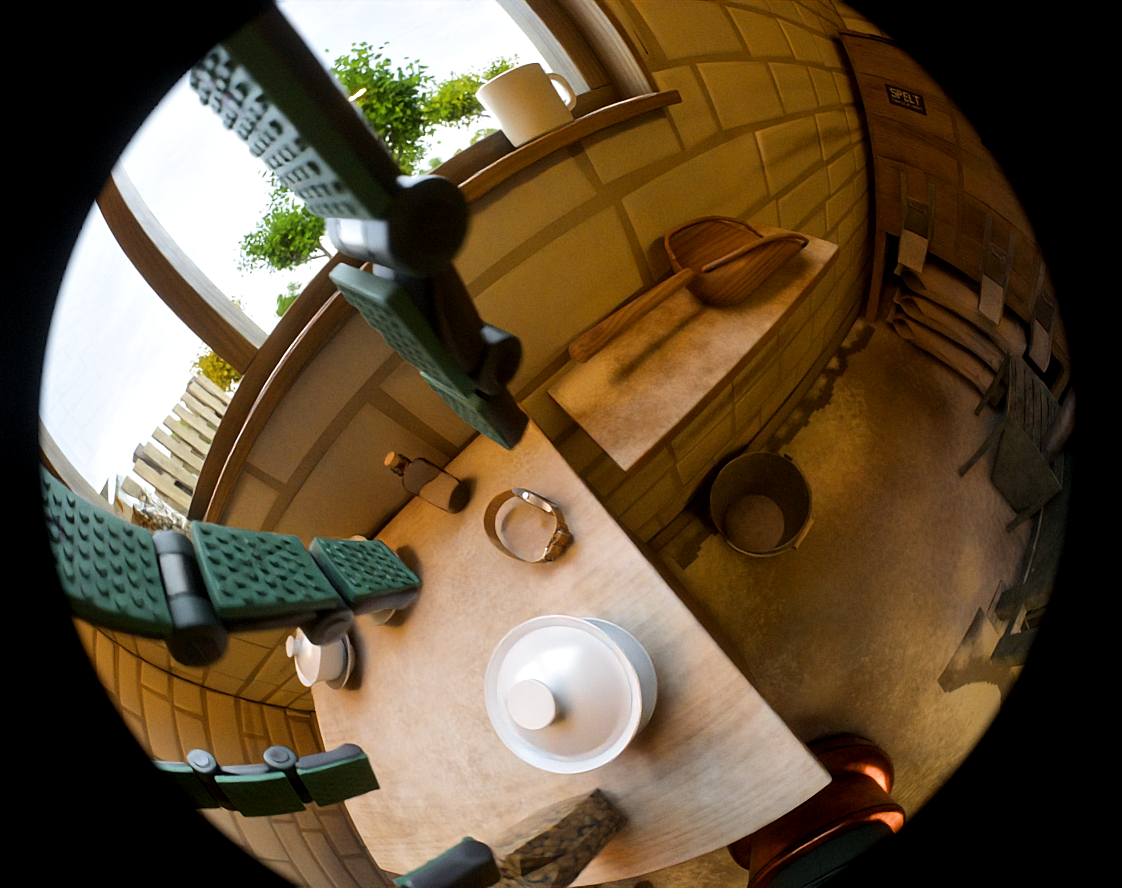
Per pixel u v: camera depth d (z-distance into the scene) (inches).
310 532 13.75
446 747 7.40
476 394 3.13
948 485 20.25
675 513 35.95
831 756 11.20
